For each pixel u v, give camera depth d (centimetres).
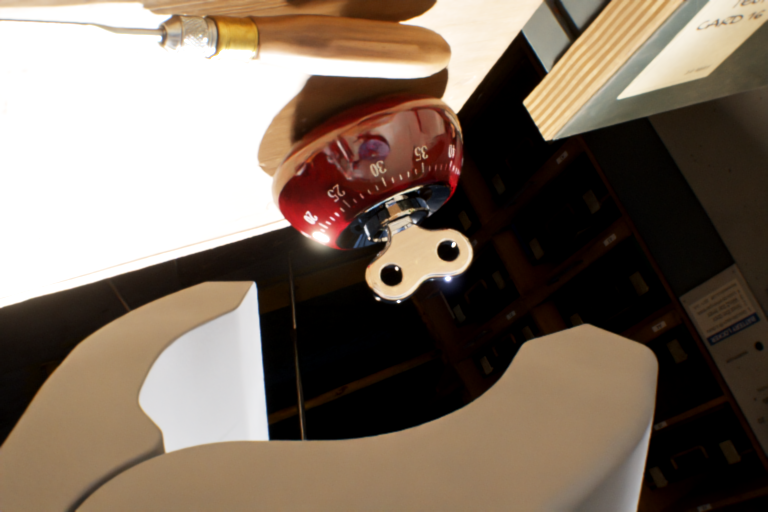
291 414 344.5
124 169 30.5
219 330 16.5
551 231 246.6
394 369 370.6
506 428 12.3
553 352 15.3
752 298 182.3
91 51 23.4
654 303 273.4
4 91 23.1
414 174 33.2
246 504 10.6
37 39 21.8
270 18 24.8
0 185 27.4
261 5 25.2
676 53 58.6
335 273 382.8
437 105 34.1
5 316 265.2
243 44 24.0
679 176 192.9
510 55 233.1
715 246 189.5
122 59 24.4
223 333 16.6
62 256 34.6
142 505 10.6
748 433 197.7
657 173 198.2
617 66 56.9
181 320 16.0
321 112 33.6
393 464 11.4
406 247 35.2
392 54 27.6
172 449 15.1
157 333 15.2
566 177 235.2
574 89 60.7
